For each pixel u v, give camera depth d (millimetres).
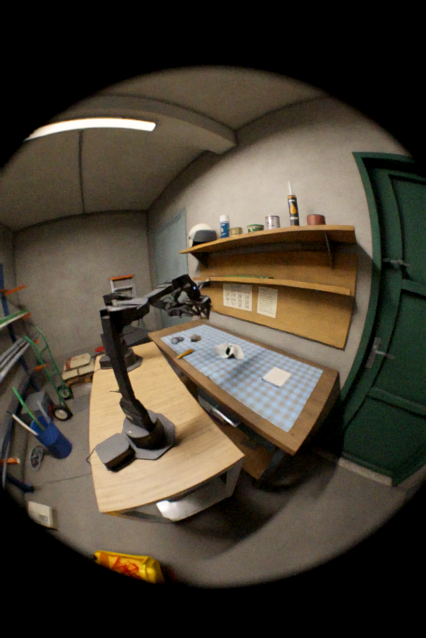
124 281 2468
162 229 1953
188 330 1451
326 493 477
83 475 610
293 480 688
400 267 335
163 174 1255
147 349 1070
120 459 306
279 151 507
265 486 699
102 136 368
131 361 850
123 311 303
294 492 588
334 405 732
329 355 741
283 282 762
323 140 274
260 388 683
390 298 437
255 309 1090
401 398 397
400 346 433
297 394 608
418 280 283
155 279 2555
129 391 357
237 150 698
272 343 1065
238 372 818
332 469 650
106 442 333
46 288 1563
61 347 1927
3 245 606
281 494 603
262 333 1117
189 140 602
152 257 2496
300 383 674
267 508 520
